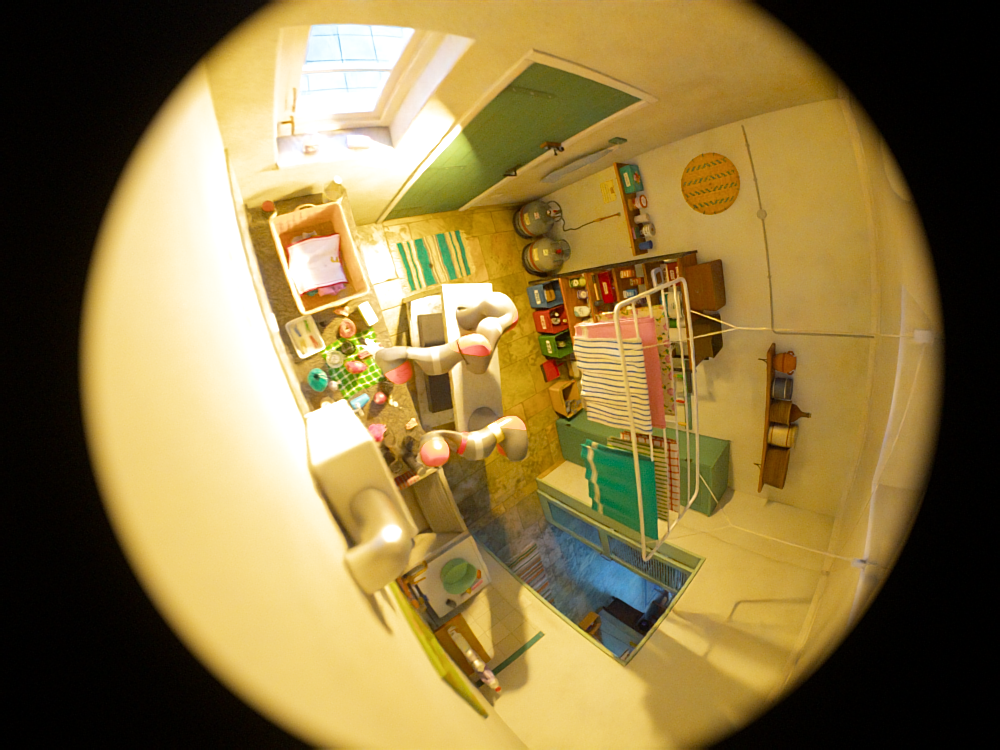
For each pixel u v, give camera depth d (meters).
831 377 1.760
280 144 1.043
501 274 3.347
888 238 0.919
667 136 1.936
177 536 0.105
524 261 3.411
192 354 0.229
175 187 0.246
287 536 0.293
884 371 1.149
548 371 3.842
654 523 1.316
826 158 1.309
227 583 0.129
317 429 0.915
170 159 0.225
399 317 2.740
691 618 1.722
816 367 1.838
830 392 1.789
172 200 0.234
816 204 1.490
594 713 1.301
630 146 2.085
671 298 2.450
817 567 1.596
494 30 0.700
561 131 1.627
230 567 0.143
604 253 3.017
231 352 0.386
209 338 0.298
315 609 0.243
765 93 1.189
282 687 0.106
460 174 1.990
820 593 1.384
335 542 0.549
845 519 1.595
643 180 2.413
